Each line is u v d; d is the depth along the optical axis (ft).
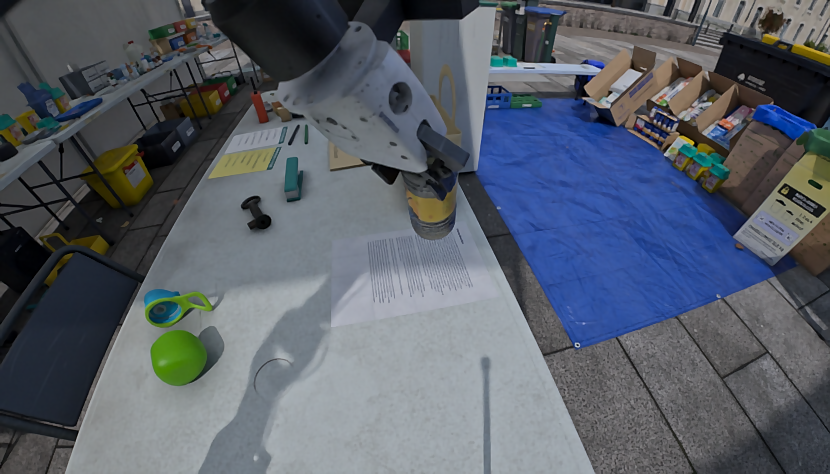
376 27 0.589
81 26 6.274
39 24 4.937
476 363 1.405
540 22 13.175
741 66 7.612
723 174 6.194
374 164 0.986
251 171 2.673
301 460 1.080
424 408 1.253
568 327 4.105
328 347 1.457
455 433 1.176
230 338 1.467
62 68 5.793
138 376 1.268
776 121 5.041
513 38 16.323
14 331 3.540
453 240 2.010
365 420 1.211
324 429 1.176
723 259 5.001
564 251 5.187
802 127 4.587
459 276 1.791
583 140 8.464
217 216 2.201
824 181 3.650
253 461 1.060
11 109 4.522
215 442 1.097
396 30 0.637
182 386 1.259
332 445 1.131
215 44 10.214
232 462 1.048
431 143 0.687
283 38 0.408
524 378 1.345
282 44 0.416
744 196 6.204
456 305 1.646
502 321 1.571
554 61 14.725
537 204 6.157
